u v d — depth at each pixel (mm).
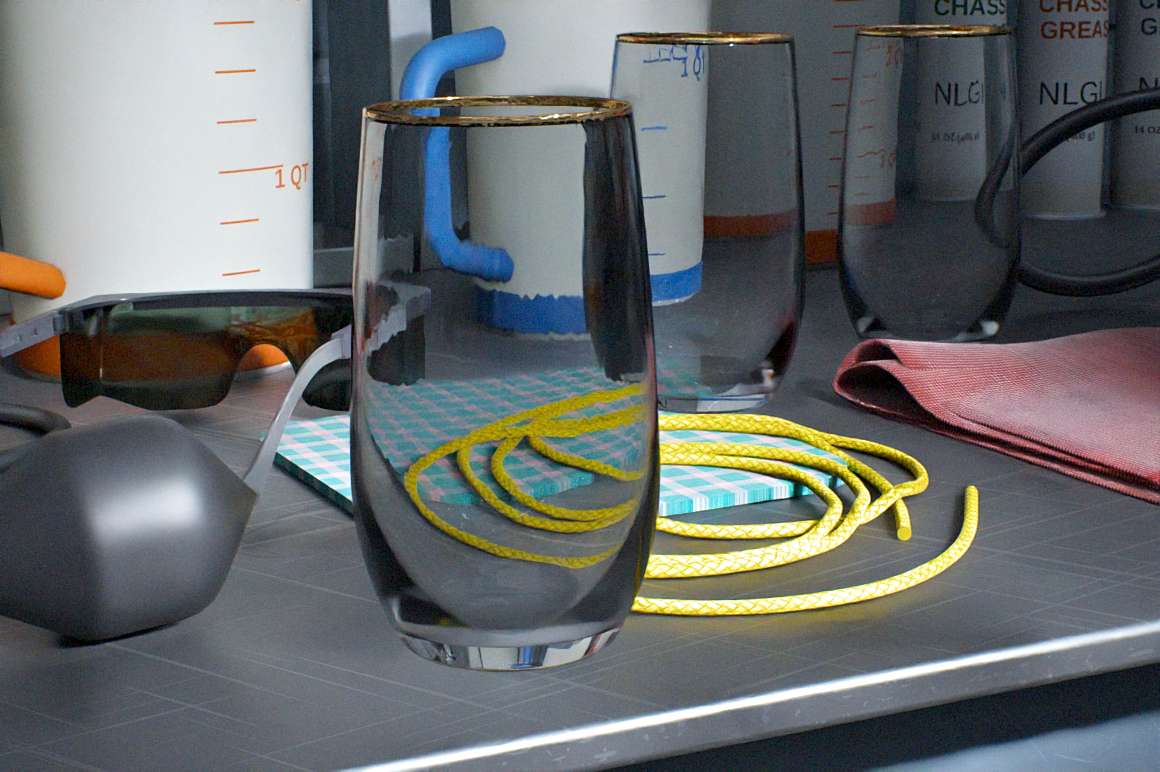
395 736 453
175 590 504
